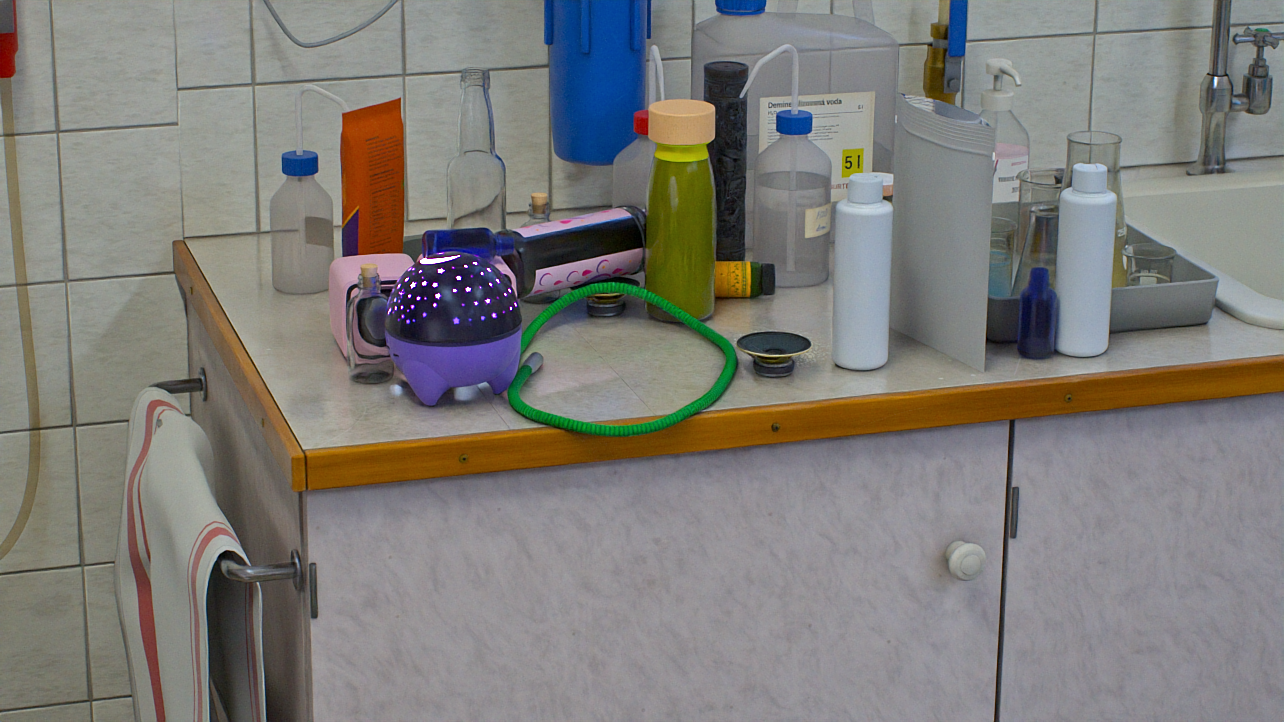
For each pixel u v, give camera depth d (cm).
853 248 249.2
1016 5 309.9
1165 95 318.6
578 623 246.9
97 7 280.7
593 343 259.8
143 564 279.7
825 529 251.2
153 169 287.3
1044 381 250.9
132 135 285.6
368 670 242.4
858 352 252.0
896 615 256.1
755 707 254.7
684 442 242.1
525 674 246.9
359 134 259.7
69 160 284.5
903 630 256.8
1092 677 264.3
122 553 282.5
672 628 249.7
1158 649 265.6
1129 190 306.6
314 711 242.0
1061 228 254.4
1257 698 270.7
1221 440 260.6
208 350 280.5
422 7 290.4
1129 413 256.8
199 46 284.9
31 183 284.1
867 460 250.4
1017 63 312.0
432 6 290.7
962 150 248.6
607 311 266.5
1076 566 260.1
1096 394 252.6
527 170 299.1
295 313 267.5
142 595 282.4
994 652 260.3
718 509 247.5
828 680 256.0
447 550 241.1
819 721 257.1
